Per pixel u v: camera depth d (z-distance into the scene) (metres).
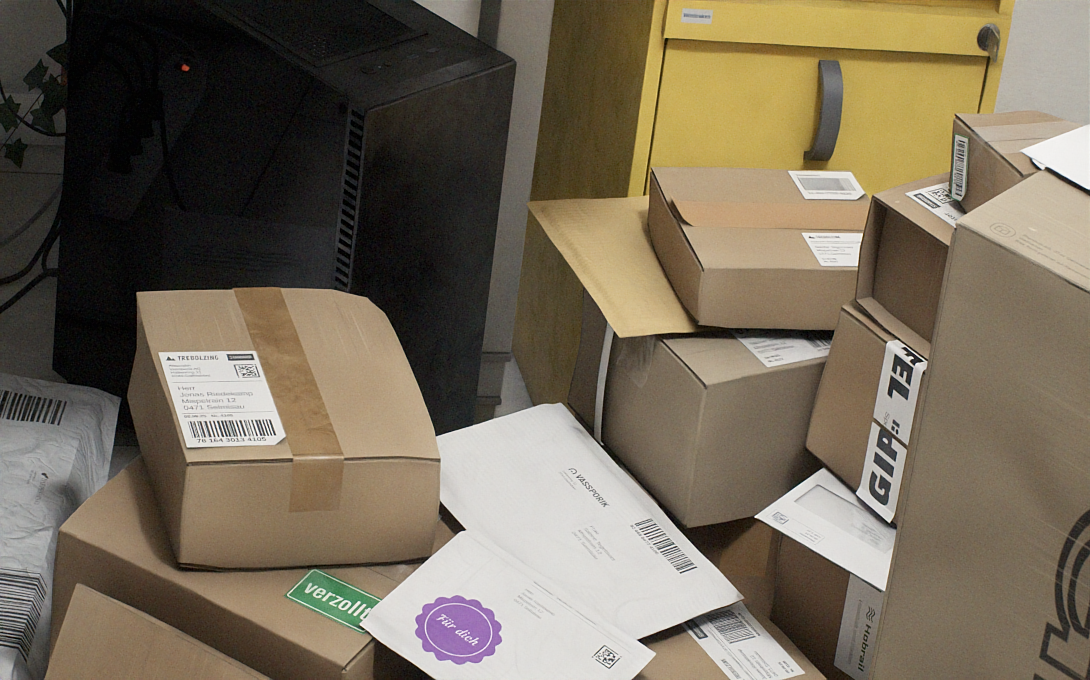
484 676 2.447
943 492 2.137
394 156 2.793
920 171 3.054
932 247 2.520
